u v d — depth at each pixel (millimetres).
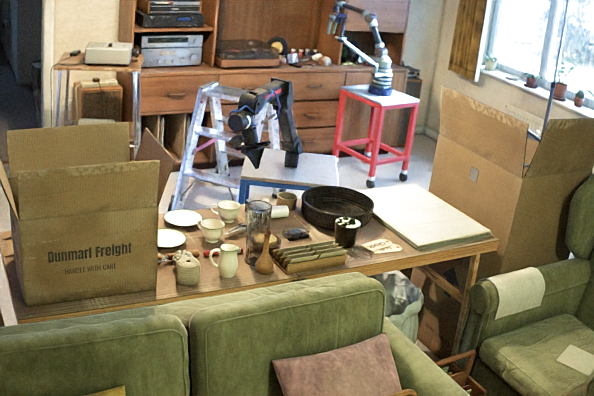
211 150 4895
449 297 3027
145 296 2021
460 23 5468
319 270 2278
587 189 2617
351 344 1985
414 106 4920
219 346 1787
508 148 2595
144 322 1712
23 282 1850
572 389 2235
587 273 2751
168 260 2234
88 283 1944
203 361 1787
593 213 2680
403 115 5785
